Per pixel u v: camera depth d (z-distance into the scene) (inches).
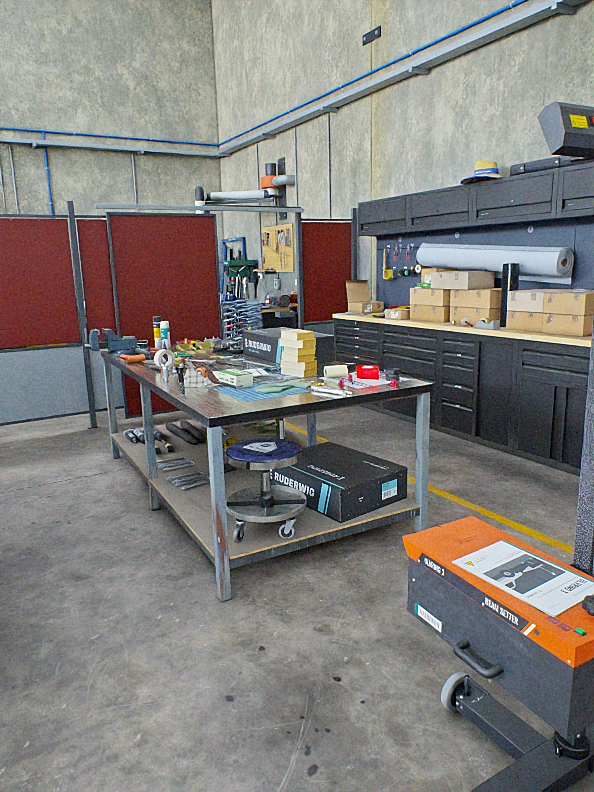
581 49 164.23
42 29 316.88
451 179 211.77
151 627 96.04
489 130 194.66
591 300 154.08
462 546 64.43
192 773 68.14
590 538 59.24
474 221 191.81
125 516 139.37
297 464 126.96
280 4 293.18
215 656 88.44
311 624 95.59
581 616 51.57
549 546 118.99
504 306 177.96
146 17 342.03
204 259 226.93
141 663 87.36
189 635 93.66
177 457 155.75
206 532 111.35
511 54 183.67
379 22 233.25
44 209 332.55
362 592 104.41
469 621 58.72
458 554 62.73
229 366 142.96
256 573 111.89
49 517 140.06
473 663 56.22
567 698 48.99
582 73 164.89
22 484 162.31
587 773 66.61
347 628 94.27
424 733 72.91
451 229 212.12
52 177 331.78
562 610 52.20
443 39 205.54
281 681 82.73
